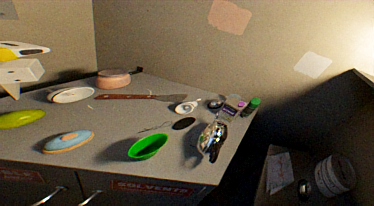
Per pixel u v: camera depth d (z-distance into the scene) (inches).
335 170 23.17
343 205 23.20
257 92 31.26
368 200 21.65
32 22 17.14
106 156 14.68
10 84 11.73
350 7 21.82
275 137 41.41
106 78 20.32
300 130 39.76
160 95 23.92
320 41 24.85
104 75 19.93
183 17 22.03
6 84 11.58
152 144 16.75
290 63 27.25
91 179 14.77
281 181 22.25
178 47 24.81
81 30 21.47
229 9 21.53
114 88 21.81
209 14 21.86
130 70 26.49
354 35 24.39
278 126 38.45
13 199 17.45
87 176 14.34
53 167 12.94
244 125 26.01
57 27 19.16
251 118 28.37
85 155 14.12
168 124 20.35
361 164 26.14
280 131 39.78
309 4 21.43
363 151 27.41
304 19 22.66
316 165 27.95
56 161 13.00
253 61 26.79
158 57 25.81
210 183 16.27
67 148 13.81
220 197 31.81
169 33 23.38
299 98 32.64
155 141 16.72
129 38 23.69
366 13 22.38
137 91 23.09
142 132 18.05
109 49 24.70
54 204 18.88
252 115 29.27
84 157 13.97
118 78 21.34
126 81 22.57
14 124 13.33
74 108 17.32
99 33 23.09
